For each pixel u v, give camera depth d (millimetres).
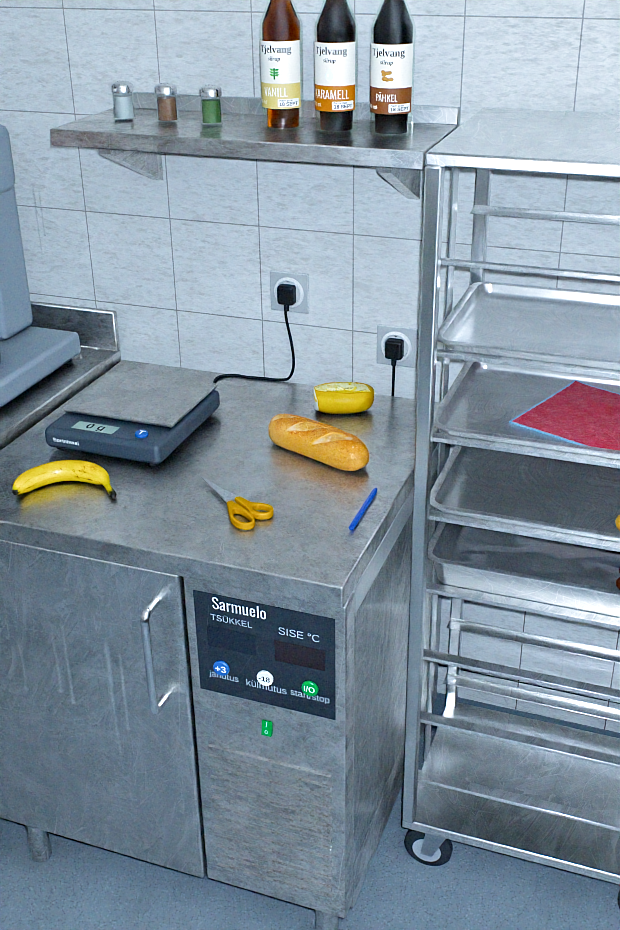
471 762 2286
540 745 1987
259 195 2134
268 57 1836
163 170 2184
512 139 1609
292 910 2137
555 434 1777
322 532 1728
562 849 2074
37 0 2116
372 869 2225
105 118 2035
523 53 1847
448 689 2422
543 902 2146
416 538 1837
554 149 1542
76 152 2235
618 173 1461
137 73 2110
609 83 1821
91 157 2228
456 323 1803
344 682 1689
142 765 1938
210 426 2081
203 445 2009
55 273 2388
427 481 1782
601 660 2337
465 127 1698
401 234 2067
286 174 2095
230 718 1813
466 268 2052
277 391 2225
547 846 2081
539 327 1802
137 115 2059
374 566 1750
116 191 2243
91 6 2082
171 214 2222
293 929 2098
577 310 1873
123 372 2167
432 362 1683
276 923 2111
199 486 1869
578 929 2089
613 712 2286
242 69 2033
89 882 2206
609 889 2171
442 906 2141
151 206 2230
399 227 2063
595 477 1960
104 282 2353
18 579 1836
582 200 1921
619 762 1945
